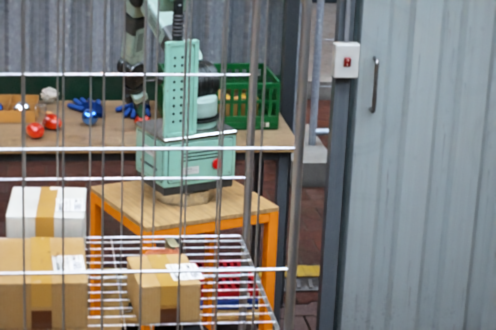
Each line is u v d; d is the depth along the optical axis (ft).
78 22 16.687
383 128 15.458
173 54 13.331
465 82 15.362
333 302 14.970
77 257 10.970
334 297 14.953
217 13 16.862
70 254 11.036
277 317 16.221
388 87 15.335
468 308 16.327
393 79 15.312
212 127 13.959
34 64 16.770
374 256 15.959
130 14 14.541
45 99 16.595
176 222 13.542
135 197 14.200
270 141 15.513
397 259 15.956
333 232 14.706
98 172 23.072
